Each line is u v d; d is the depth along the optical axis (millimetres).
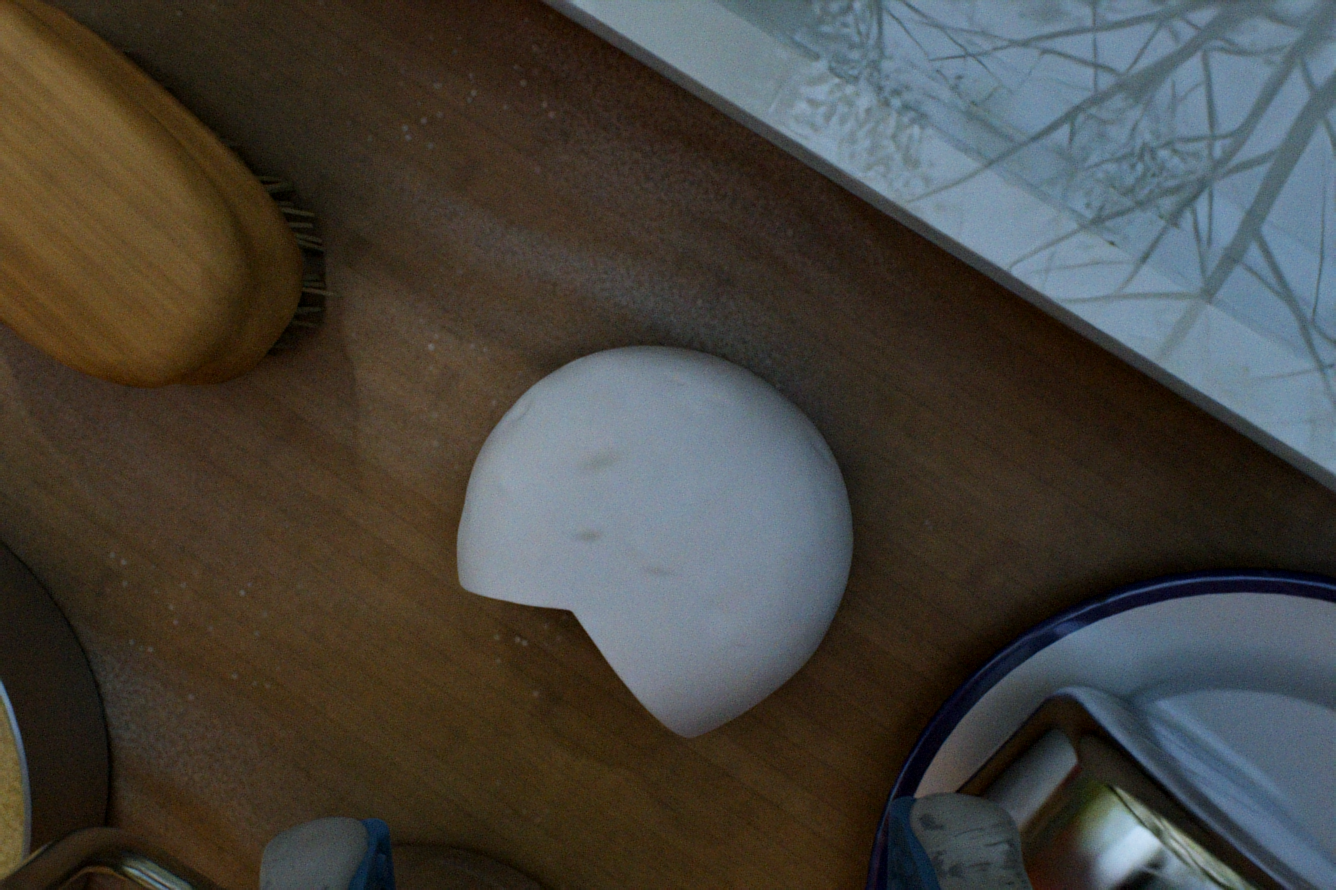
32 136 237
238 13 285
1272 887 200
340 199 285
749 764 281
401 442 287
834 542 244
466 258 282
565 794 288
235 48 286
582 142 276
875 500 273
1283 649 251
